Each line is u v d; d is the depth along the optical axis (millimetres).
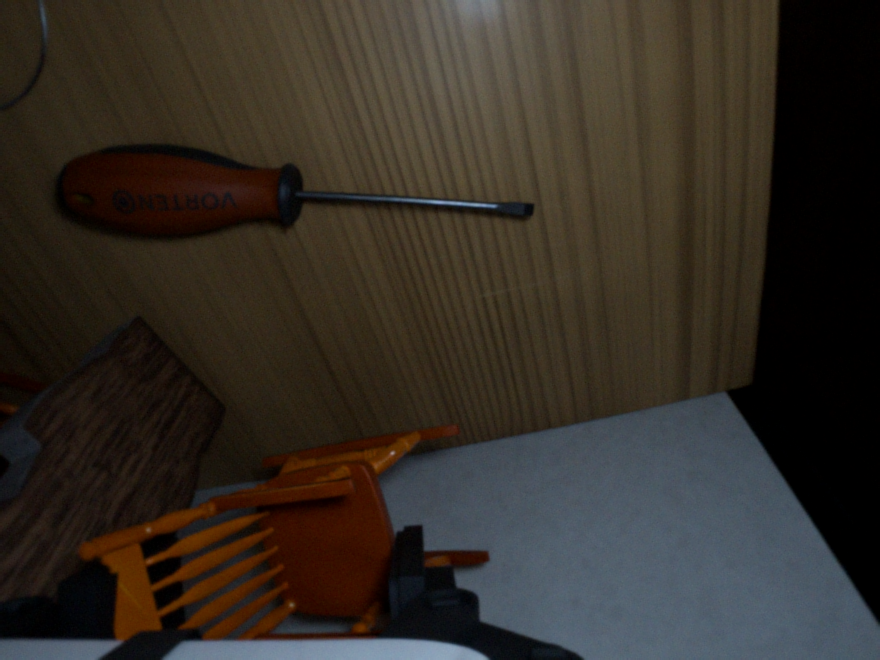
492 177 155
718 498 167
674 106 142
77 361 195
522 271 173
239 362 195
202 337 188
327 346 191
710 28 130
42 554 118
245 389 203
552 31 131
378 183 156
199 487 239
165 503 160
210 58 134
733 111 142
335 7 127
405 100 142
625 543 163
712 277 174
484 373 198
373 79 138
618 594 149
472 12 129
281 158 151
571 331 187
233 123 144
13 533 113
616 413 211
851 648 118
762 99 140
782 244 1124
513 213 147
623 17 129
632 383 202
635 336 189
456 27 131
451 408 208
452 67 137
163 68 135
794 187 1045
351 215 162
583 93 141
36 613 78
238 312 182
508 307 181
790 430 1375
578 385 202
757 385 1369
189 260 170
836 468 1164
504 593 160
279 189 135
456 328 186
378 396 205
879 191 1045
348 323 185
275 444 221
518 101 142
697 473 178
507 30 131
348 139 148
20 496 118
